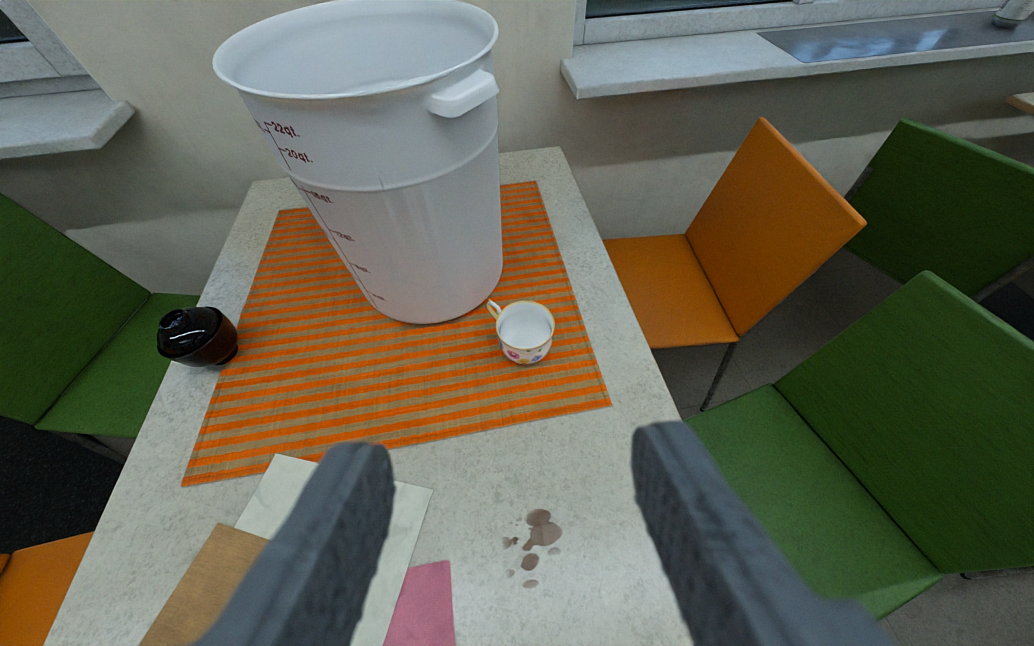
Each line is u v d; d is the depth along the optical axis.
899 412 0.651
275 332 0.650
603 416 0.548
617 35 0.994
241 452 0.527
